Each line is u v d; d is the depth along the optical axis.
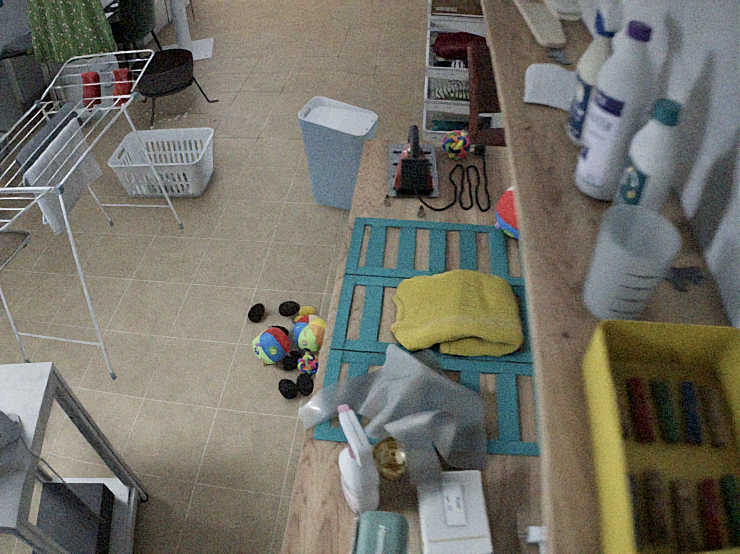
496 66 1.076
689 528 0.428
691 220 0.732
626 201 0.644
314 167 2.915
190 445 2.095
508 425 1.128
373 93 4.009
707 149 0.679
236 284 2.693
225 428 2.149
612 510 0.424
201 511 1.905
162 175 3.047
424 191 1.672
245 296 2.637
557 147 0.863
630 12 0.955
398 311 1.348
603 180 0.740
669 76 0.797
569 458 0.499
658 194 0.607
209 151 3.204
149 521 1.871
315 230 2.952
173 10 4.395
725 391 0.529
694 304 0.625
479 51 2.527
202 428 2.148
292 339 2.439
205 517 1.889
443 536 0.928
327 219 3.012
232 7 5.594
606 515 0.436
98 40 2.559
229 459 2.054
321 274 2.725
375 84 4.112
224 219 3.040
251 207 3.105
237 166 3.397
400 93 4.001
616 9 0.696
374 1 5.524
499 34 1.202
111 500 1.752
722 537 0.423
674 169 0.584
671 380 0.550
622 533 0.393
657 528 0.429
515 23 1.257
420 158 1.666
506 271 1.437
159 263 2.812
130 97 2.237
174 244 2.911
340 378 1.230
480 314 1.303
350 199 2.991
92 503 1.661
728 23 0.584
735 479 0.451
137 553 1.782
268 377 2.316
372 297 1.387
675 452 0.491
